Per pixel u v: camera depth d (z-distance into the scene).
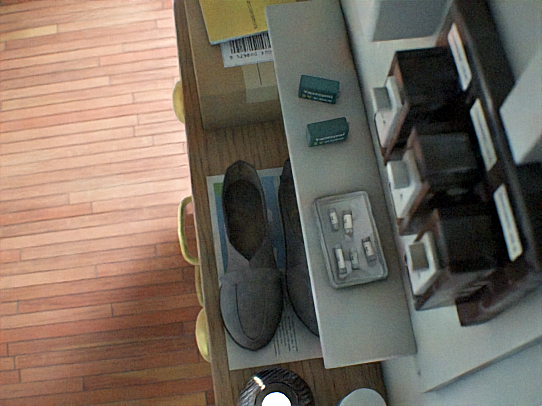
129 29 2.275
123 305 1.921
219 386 0.946
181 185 2.061
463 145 0.407
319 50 0.820
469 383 0.583
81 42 2.256
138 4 2.315
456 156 0.404
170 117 2.148
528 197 0.353
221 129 1.098
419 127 0.412
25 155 2.098
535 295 0.392
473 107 0.399
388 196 0.734
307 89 0.772
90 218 2.020
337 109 0.789
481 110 0.387
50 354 1.866
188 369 1.854
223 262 1.011
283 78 0.805
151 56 2.234
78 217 2.021
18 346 1.873
